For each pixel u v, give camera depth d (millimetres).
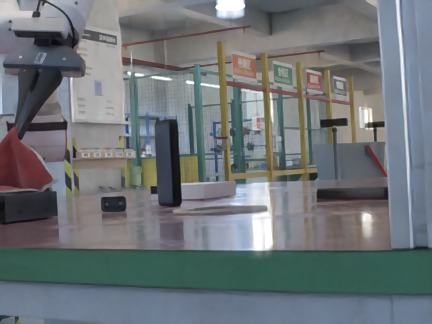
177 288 569
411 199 483
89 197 1954
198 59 13956
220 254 549
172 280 569
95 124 4195
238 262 542
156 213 1064
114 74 4348
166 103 14148
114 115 4331
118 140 4383
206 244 595
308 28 12849
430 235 476
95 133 4191
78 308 626
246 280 540
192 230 737
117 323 607
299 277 520
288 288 524
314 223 742
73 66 1191
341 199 1175
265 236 635
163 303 586
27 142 1734
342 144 3602
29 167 1113
